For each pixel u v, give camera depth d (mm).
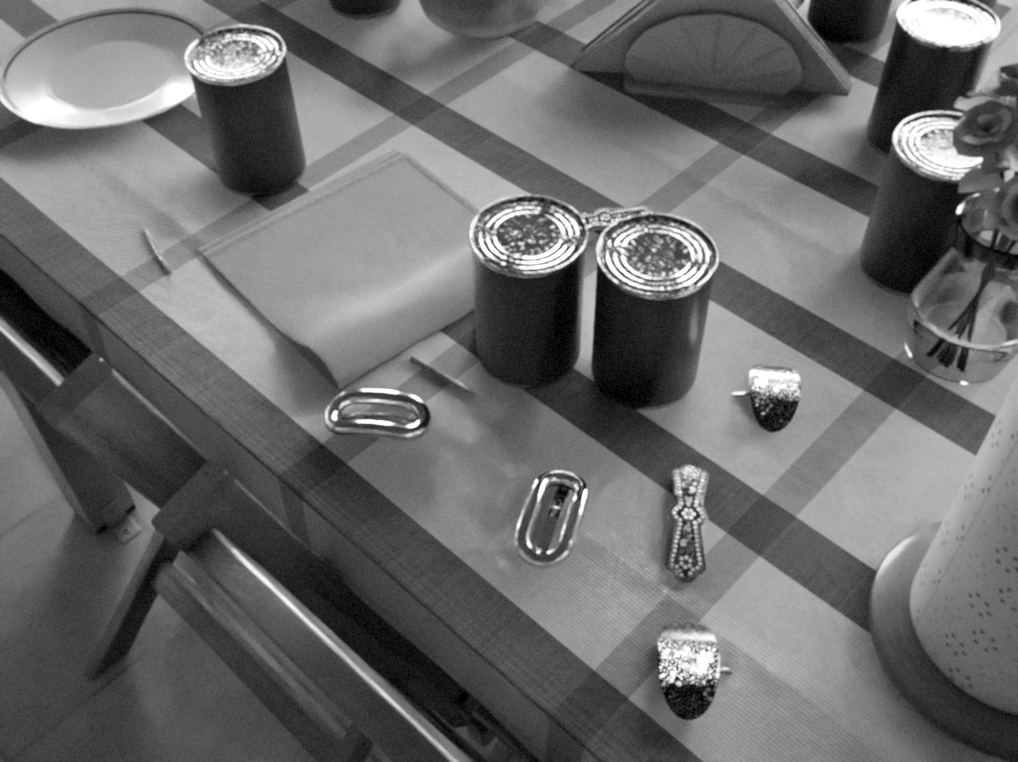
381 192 893
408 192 893
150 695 1447
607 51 978
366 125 959
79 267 844
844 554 664
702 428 730
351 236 858
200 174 918
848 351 774
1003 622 533
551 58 1023
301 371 770
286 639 510
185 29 1042
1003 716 579
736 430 729
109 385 632
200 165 926
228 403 751
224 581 547
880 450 716
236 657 1349
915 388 750
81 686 1457
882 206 776
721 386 754
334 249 849
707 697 595
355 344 761
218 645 1365
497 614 641
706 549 668
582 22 1063
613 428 732
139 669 1472
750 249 845
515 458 716
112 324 803
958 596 556
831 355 771
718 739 590
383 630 824
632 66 975
